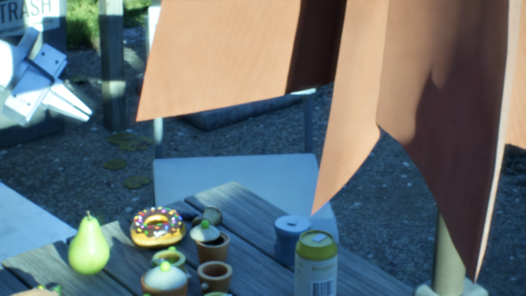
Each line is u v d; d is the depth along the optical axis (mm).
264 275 2157
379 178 4149
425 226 3868
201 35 1419
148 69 1445
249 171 3197
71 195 4019
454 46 1189
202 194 2417
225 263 2112
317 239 2026
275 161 3243
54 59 2187
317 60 1405
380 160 4270
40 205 3957
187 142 4370
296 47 1401
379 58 1279
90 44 5162
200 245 2158
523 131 1278
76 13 5471
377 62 1280
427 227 3862
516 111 1269
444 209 1212
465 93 1173
